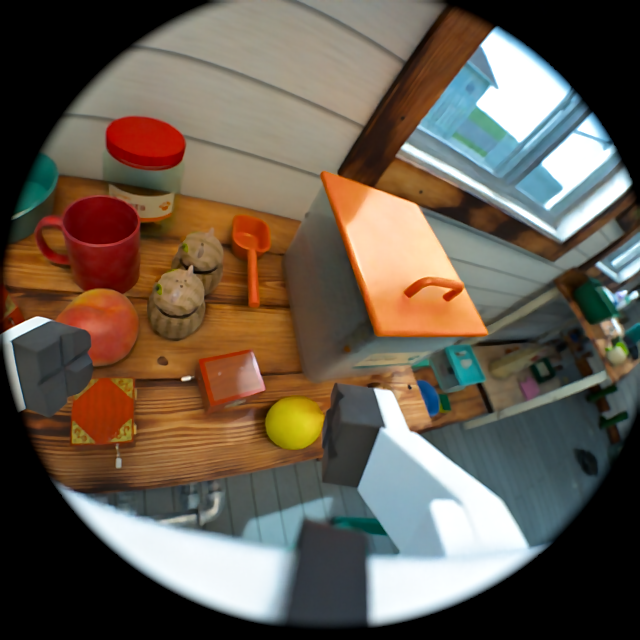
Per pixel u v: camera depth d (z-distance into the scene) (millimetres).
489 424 1761
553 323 2097
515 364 1510
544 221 914
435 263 400
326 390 416
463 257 904
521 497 1548
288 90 383
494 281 1124
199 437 305
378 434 56
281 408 313
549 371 2036
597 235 988
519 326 1875
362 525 860
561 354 2756
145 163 306
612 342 1231
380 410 61
